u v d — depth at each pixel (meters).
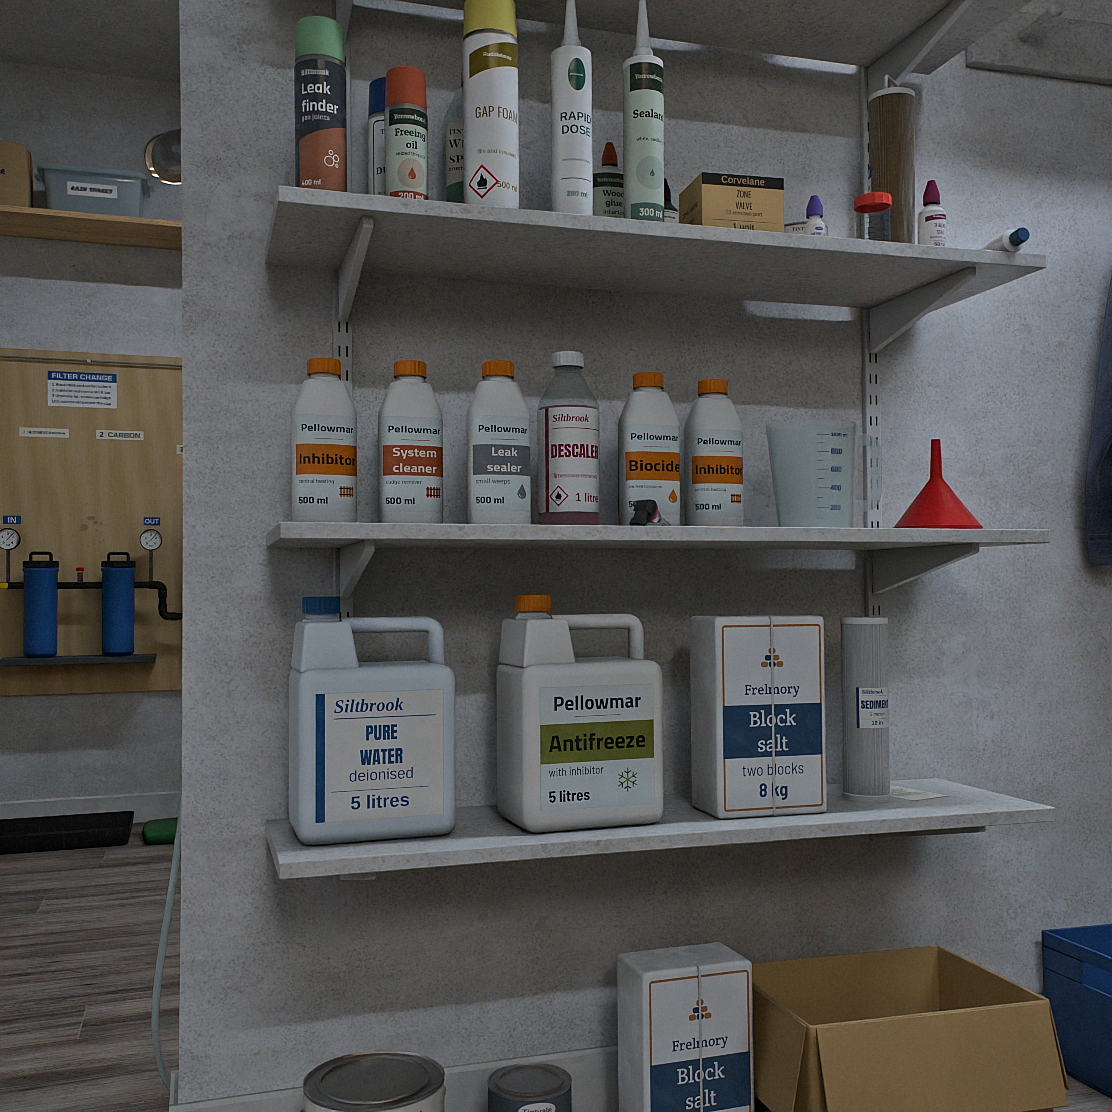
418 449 1.427
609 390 1.680
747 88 1.758
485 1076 1.589
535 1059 1.612
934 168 1.850
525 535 1.356
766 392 1.754
